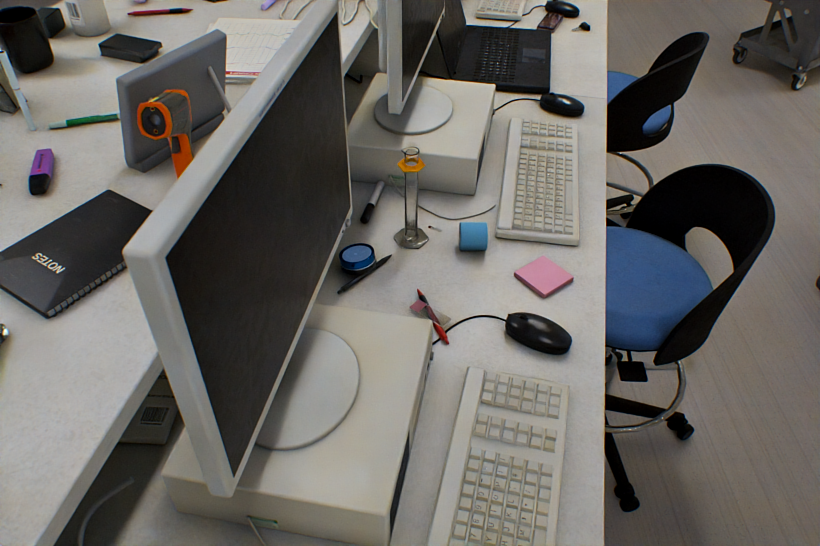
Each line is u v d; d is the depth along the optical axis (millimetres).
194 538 895
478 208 1424
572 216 1366
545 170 1496
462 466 948
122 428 748
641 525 1764
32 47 1284
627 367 1545
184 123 954
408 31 1230
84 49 1396
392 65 1208
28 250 914
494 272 1278
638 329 1471
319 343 1006
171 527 906
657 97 2003
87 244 924
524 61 1883
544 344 1119
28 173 1068
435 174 1438
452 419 1035
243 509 880
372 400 946
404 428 912
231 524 910
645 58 3770
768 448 1936
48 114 1202
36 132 1158
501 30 2040
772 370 2145
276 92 673
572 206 1391
